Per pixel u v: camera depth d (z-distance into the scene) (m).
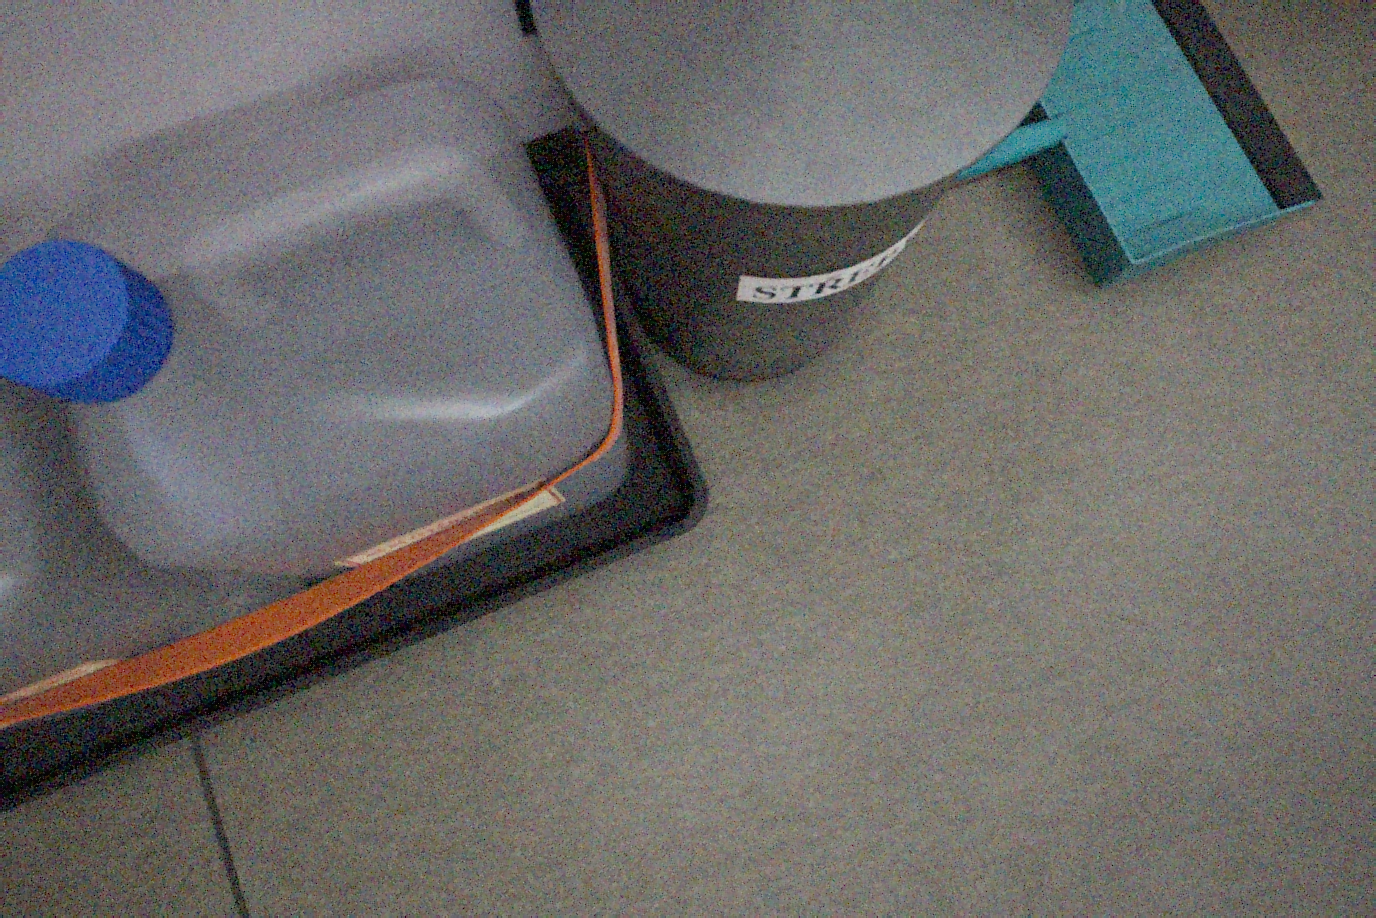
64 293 0.284
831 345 0.616
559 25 0.313
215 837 0.544
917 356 0.614
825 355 0.614
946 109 0.303
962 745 0.557
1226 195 0.637
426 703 0.562
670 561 0.582
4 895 0.536
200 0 0.380
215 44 0.406
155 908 0.535
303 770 0.553
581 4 0.312
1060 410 0.605
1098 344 0.616
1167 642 0.571
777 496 0.592
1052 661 0.568
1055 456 0.598
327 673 0.498
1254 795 0.550
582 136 0.416
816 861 0.542
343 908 0.535
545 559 0.580
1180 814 0.548
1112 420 0.604
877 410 0.605
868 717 0.561
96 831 0.544
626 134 0.305
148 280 0.306
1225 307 0.622
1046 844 0.544
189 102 0.433
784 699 0.563
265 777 0.552
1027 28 0.312
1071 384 0.610
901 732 0.559
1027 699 0.563
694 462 0.526
